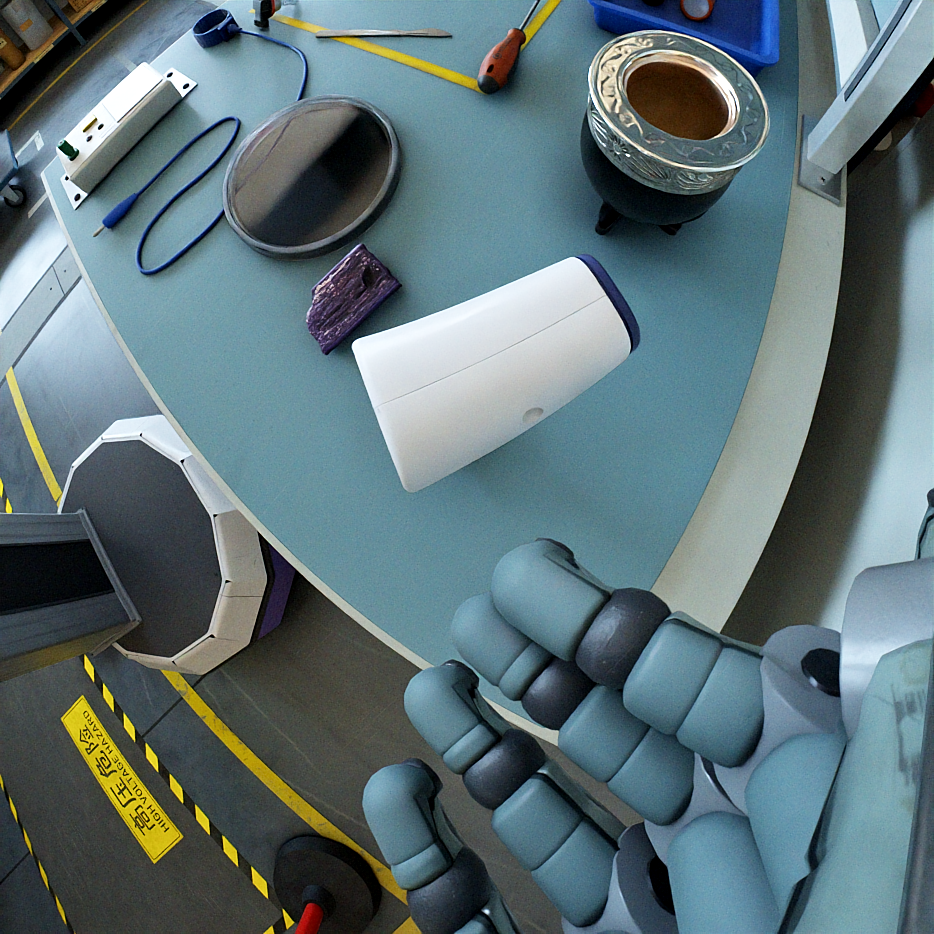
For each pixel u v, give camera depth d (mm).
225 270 278
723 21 345
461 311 97
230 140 352
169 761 299
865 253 258
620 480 166
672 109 232
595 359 83
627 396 191
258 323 251
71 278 1223
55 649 253
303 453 199
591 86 187
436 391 83
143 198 334
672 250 234
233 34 458
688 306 212
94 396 948
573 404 195
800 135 264
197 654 389
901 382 150
